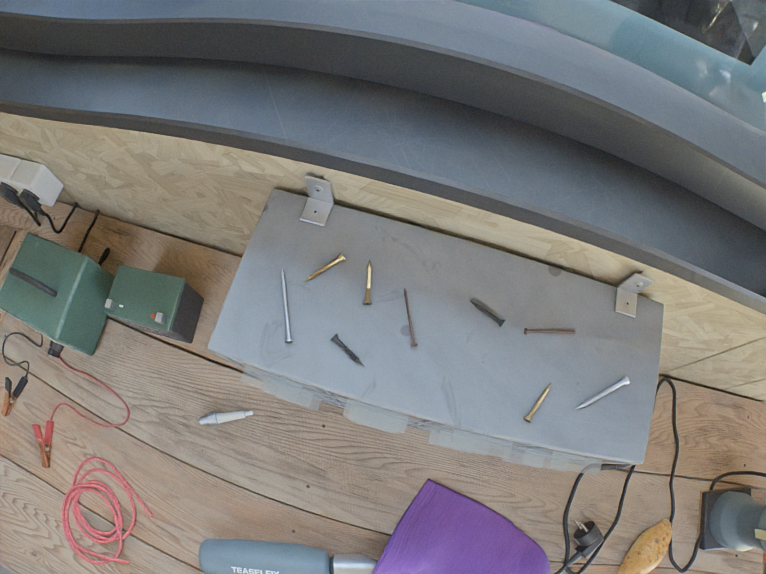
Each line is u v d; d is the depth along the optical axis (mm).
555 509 526
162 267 618
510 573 483
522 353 355
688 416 571
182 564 473
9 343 557
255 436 546
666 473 540
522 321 364
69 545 461
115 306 507
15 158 506
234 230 551
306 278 368
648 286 355
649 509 522
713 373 533
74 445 515
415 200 365
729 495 494
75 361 559
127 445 526
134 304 509
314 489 527
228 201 471
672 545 499
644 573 450
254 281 365
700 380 580
